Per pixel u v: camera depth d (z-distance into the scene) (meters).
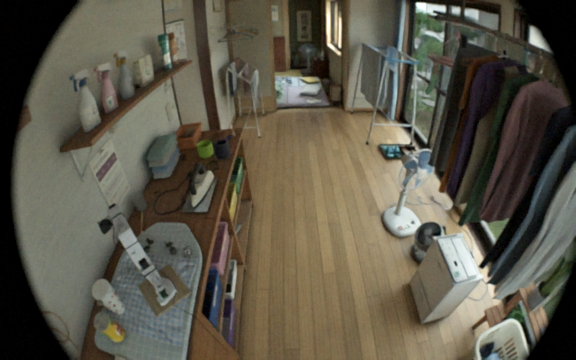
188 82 2.661
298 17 5.834
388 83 3.506
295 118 3.703
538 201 0.482
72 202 0.701
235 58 3.336
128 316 0.686
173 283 0.798
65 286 0.578
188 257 0.921
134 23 0.995
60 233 0.611
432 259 1.309
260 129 3.457
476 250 1.767
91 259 0.780
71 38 0.552
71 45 0.568
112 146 0.989
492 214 0.822
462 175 0.989
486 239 1.781
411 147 2.997
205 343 0.800
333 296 1.597
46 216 0.542
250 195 2.197
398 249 1.869
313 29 6.080
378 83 2.704
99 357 0.542
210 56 2.472
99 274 0.815
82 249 0.732
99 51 0.770
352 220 2.133
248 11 2.907
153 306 0.725
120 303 0.681
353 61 3.409
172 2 2.021
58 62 0.523
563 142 0.363
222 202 1.229
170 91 1.616
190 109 2.875
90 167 0.824
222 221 1.442
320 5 5.626
